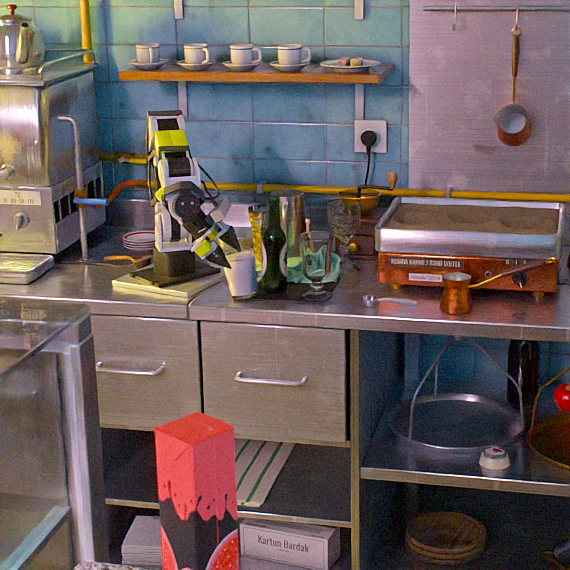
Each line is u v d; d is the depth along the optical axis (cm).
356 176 324.9
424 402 315.5
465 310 265.4
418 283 278.9
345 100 319.7
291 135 325.8
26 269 294.4
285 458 320.6
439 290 281.8
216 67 311.7
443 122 315.0
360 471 281.5
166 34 325.7
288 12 316.5
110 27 328.8
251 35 320.5
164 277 288.3
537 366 310.5
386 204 325.2
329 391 273.9
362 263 303.9
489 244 271.6
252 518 316.9
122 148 338.0
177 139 278.9
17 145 299.9
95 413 167.1
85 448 164.9
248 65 301.7
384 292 281.1
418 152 318.7
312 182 328.2
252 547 314.8
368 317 265.8
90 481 166.6
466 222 283.5
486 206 299.7
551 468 278.4
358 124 319.6
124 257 305.7
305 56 318.8
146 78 306.8
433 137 316.7
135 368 283.6
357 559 287.1
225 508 143.1
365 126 319.3
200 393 281.8
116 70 331.9
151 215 339.6
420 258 276.9
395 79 315.1
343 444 280.5
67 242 312.2
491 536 313.6
